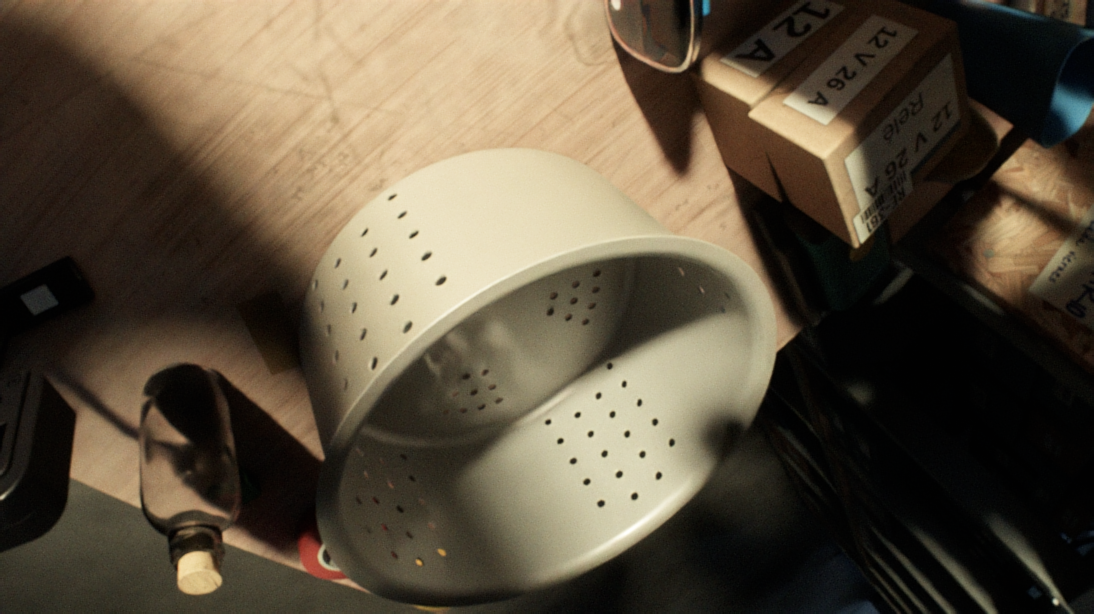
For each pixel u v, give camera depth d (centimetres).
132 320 24.1
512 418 37.3
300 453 32.1
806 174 25.3
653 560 282.5
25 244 20.4
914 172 25.7
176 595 165.3
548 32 25.0
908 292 97.5
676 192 32.9
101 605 155.0
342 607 201.6
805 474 239.3
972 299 44.5
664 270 31.5
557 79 26.4
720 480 263.0
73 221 20.9
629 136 29.7
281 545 35.6
